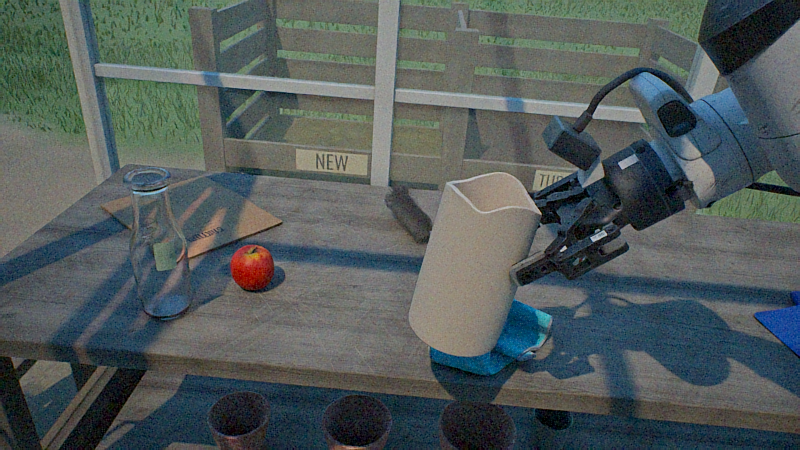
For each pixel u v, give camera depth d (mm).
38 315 764
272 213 1072
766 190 510
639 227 505
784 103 370
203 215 1032
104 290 823
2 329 735
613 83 485
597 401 708
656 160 482
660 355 781
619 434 1292
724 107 462
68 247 918
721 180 466
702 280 965
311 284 873
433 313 556
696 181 468
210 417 1114
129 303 801
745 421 709
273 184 1187
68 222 989
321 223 1050
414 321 583
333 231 1027
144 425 1222
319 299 841
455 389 713
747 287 955
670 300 904
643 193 485
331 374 714
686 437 1298
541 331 776
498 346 737
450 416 1156
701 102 481
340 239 1003
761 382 746
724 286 953
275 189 1166
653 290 926
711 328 845
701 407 703
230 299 825
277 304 823
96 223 993
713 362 775
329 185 1203
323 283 878
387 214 1102
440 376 714
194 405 1281
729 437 1307
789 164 393
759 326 858
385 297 857
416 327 580
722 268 1006
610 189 513
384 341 766
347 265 929
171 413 1256
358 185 1213
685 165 466
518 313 776
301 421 1262
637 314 863
